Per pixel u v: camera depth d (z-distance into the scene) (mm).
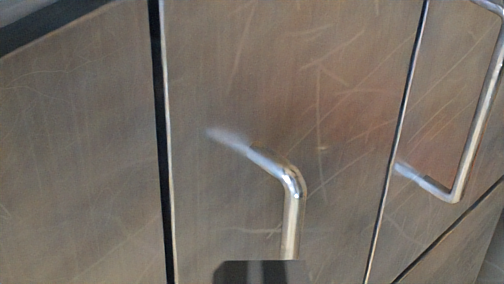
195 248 448
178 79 356
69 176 334
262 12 377
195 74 363
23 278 347
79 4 300
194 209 425
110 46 312
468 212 868
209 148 405
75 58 301
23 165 311
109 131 339
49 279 361
